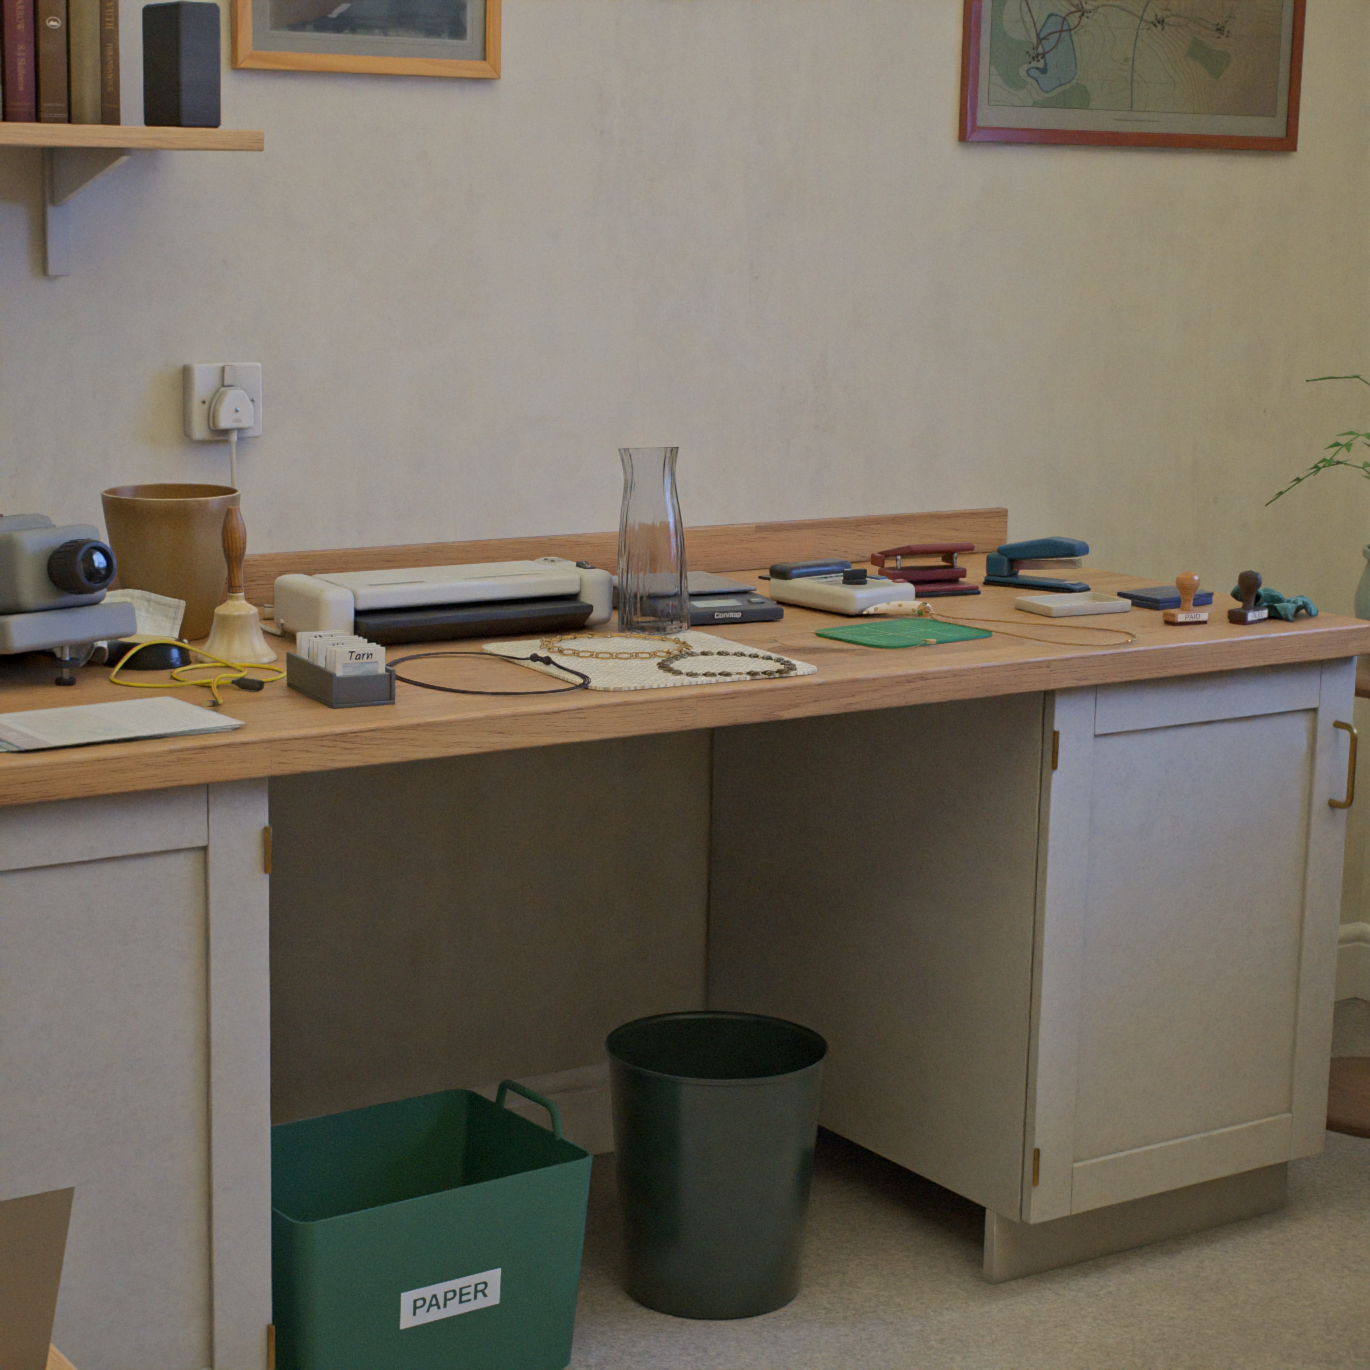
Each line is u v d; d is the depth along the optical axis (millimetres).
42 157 2981
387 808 3353
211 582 2937
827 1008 3428
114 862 2443
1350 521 4204
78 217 3017
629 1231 3117
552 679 2773
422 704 2629
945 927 3216
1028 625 3174
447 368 3300
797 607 3271
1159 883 3168
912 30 3599
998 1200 3176
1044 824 3056
